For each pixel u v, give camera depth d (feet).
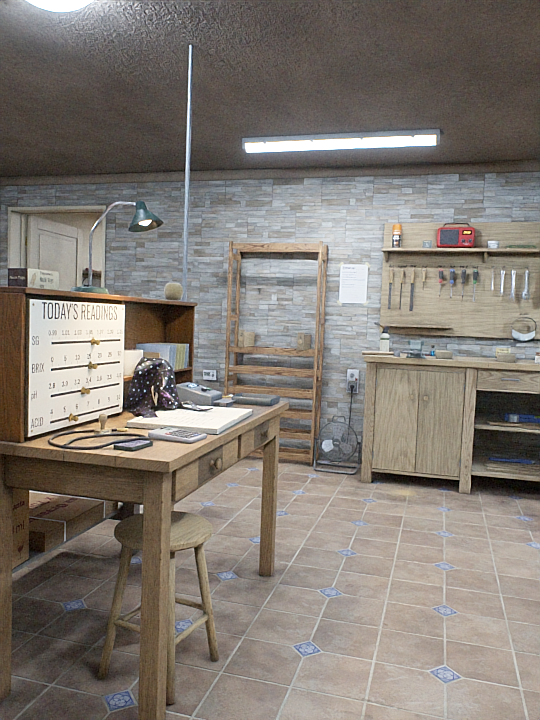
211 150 14.362
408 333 15.024
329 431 15.812
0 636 5.550
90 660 6.345
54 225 19.970
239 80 10.056
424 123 11.864
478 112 11.142
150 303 8.054
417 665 6.479
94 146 14.393
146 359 7.370
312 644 6.820
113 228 17.215
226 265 16.360
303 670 6.308
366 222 15.293
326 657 6.568
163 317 8.917
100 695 5.777
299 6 7.608
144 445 5.310
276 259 15.974
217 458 6.122
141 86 10.483
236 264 16.282
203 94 10.752
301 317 15.874
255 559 9.160
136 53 9.160
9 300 5.278
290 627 7.178
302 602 7.825
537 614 7.735
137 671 6.182
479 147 13.319
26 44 8.991
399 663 6.505
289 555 9.365
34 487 5.407
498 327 14.449
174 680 5.705
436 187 14.783
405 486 13.582
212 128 12.678
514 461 14.095
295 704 5.746
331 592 8.143
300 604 7.768
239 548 9.573
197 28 8.291
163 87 10.491
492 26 7.933
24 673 6.076
